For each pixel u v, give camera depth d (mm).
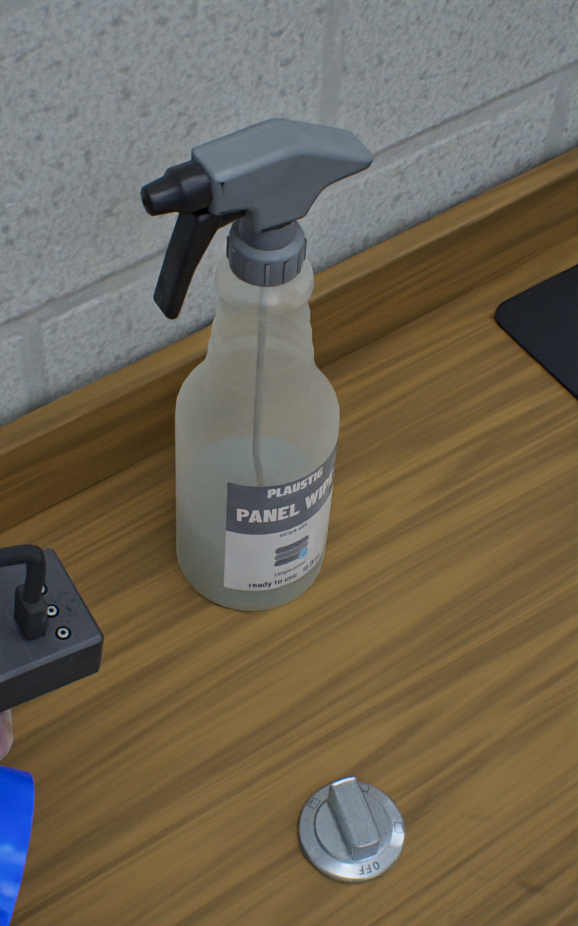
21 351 882
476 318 1049
